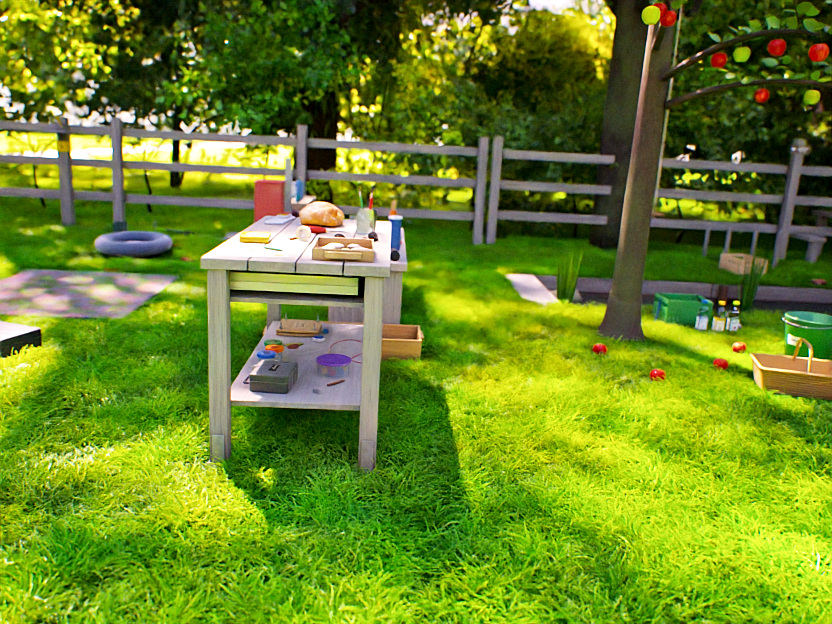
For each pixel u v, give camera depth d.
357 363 2.896
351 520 2.117
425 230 8.464
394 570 1.885
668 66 3.942
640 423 2.922
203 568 1.823
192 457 2.464
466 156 8.306
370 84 14.797
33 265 5.457
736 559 2.011
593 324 4.523
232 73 8.193
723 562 2.000
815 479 2.452
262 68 7.440
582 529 2.101
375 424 2.409
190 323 3.974
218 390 2.366
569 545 1.983
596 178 7.868
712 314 5.027
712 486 2.426
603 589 1.847
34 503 2.140
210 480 2.326
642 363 3.709
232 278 2.367
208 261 2.252
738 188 8.307
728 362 3.941
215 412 2.385
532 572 1.891
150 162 7.513
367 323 2.324
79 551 1.877
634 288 4.188
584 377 3.481
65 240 6.498
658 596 1.809
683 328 4.559
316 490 2.280
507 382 3.305
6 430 2.540
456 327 4.262
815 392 3.438
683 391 3.308
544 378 3.472
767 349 4.206
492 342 4.001
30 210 8.216
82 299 4.557
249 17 7.828
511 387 3.241
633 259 4.148
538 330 4.280
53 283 4.946
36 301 4.447
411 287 5.369
